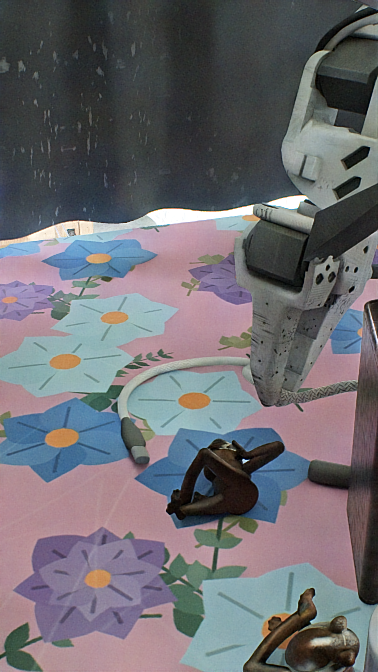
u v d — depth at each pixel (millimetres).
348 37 414
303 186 411
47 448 485
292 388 447
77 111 760
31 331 611
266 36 765
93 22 722
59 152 772
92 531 422
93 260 723
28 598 383
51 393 537
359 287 441
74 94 753
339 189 400
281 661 349
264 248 408
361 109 404
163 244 752
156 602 380
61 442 490
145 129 781
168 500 443
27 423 507
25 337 603
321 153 404
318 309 440
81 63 740
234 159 806
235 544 412
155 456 477
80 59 739
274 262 404
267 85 787
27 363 570
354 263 413
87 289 672
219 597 382
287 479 457
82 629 366
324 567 397
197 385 543
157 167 809
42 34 716
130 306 644
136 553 408
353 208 368
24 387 543
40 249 747
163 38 757
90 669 347
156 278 689
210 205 820
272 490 449
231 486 423
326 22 783
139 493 448
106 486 454
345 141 394
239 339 596
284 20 768
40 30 714
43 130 751
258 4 750
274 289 410
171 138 801
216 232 776
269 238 406
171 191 825
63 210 798
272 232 404
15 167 743
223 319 623
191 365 557
